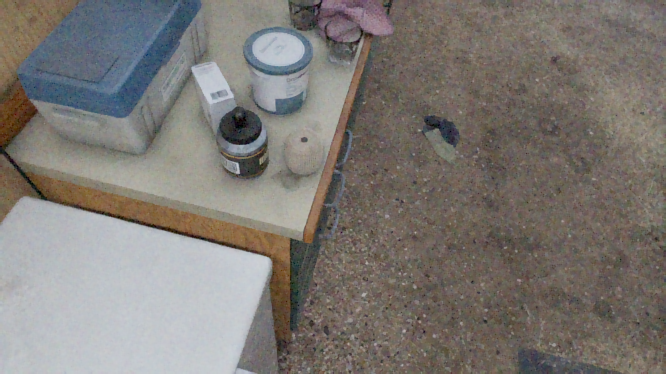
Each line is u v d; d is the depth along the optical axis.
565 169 2.060
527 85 2.376
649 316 1.679
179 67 0.907
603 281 1.746
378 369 1.481
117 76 0.728
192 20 0.916
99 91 0.711
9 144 0.836
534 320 1.629
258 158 0.799
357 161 1.976
